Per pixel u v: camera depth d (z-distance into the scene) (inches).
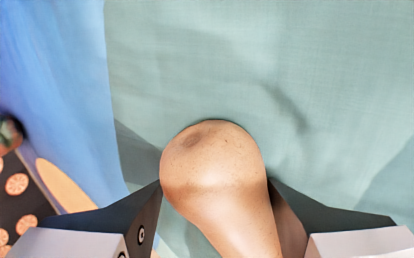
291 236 3.54
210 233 4.67
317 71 3.94
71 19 6.23
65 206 19.82
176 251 11.84
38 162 16.54
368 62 3.47
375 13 3.07
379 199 4.63
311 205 3.71
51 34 7.09
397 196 4.38
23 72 9.69
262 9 3.83
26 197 20.13
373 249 2.49
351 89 3.82
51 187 18.69
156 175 8.49
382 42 3.22
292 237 3.49
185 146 4.43
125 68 6.23
